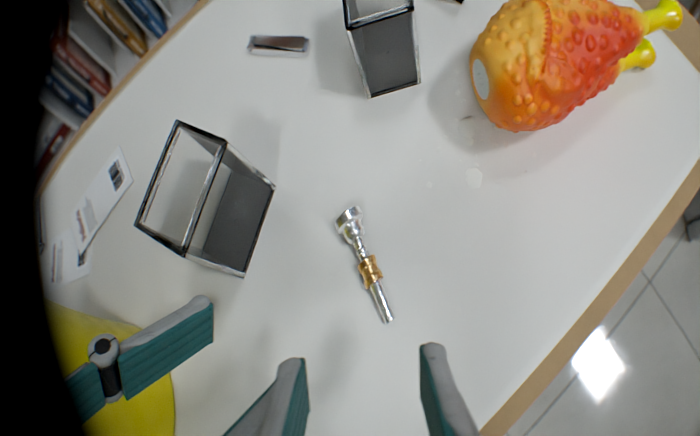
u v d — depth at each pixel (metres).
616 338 0.957
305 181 0.343
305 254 0.322
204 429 0.288
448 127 0.338
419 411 0.271
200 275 0.331
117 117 0.410
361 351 0.291
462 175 0.322
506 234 0.301
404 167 0.332
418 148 0.336
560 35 0.252
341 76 0.372
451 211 0.314
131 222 0.361
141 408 0.253
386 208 0.323
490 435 0.259
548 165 0.313
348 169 0.340
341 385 0.285
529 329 0.277
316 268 0.316
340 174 0.340
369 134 0.348
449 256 0.303
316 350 0.296
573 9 0.255
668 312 0.951
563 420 0.920
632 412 0.894
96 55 1.307
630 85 0.324
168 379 0.298
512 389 0.266
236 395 0.293
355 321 0.298
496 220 0.306
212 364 0.304
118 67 1.441
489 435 0.259
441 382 0.140
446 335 0.285
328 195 0.335
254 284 0.320
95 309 0.337
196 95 0.396
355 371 0.287
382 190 0.329
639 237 0.283
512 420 0.260
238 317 0.313
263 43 0.386
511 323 0.280
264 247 0.329
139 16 1.383
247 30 0.413
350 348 0.292
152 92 0.410
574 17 0.252
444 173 0.325
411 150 0.336
